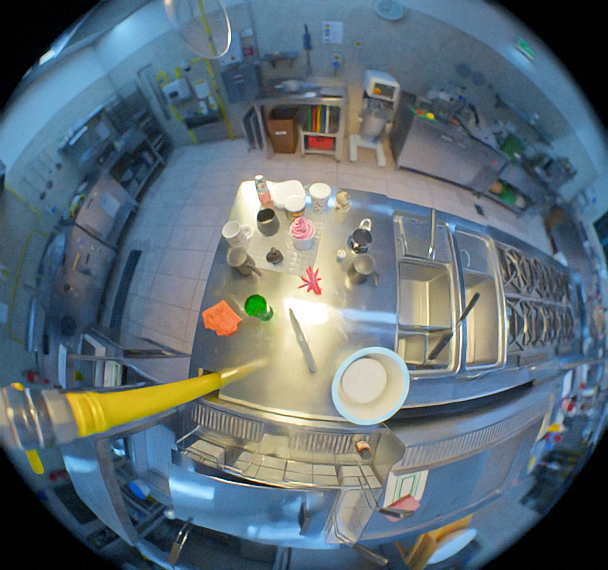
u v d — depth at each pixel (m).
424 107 1.287
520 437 0.355
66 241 1.045
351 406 0.564
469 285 0.971
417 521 0.319
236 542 0.597
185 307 1.686
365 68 1.289
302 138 1.965
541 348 0.552
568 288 0.593
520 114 0.717
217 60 1.245
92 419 0.137
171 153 2.643
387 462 0.413
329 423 0.565
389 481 0.459
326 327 0.703
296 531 0.268
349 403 0.589
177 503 0.252
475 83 0.812
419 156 1.748
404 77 1.241
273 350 0.686
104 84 0.830
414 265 0.838
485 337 0.770
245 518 0.276
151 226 2.063
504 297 0.686
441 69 0.913
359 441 0.508
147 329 1.625
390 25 0.625
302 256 0.796
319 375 0.648
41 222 0.862
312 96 1.411
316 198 0.739
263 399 0.626
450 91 0.972
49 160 0.669
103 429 0.153
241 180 2.172
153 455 0.577
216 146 2.521
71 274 1.141
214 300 0.758
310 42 1.026
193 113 1.919
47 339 0.767
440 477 0.417
